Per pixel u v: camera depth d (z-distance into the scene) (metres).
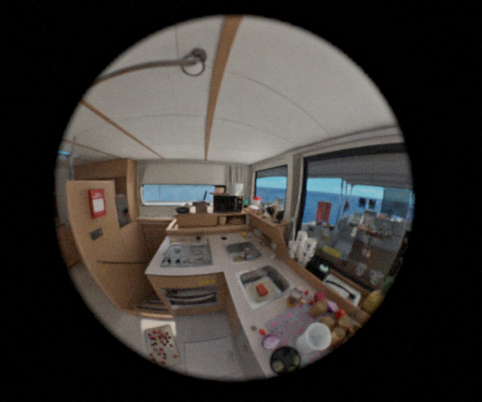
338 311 0.151
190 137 0.737
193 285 0.590
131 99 0.198
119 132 0.386
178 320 0.545
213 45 0.091
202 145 0.938
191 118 0.477
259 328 0.229
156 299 0.965
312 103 0.261
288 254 0.697
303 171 0.786
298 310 0.278
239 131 0.659
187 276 0.565
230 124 0.569
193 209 1.448
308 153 0.710
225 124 0.570
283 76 0.182
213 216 1.260
